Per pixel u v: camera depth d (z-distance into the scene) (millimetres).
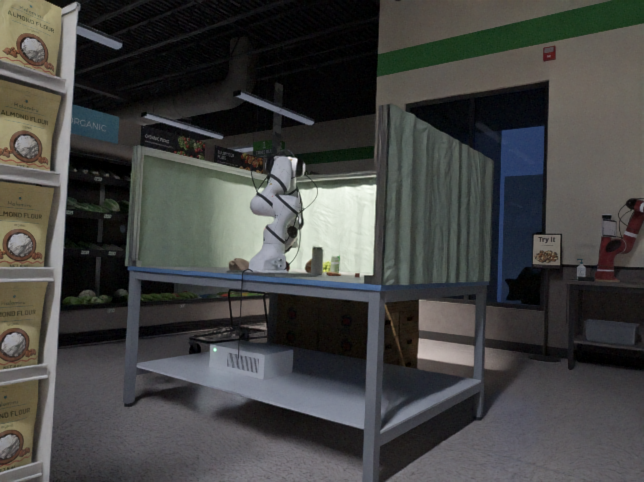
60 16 1269
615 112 4977
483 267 2893
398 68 6418
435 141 2351
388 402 2411
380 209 1994
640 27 4894
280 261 2488
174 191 3259
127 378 2940
